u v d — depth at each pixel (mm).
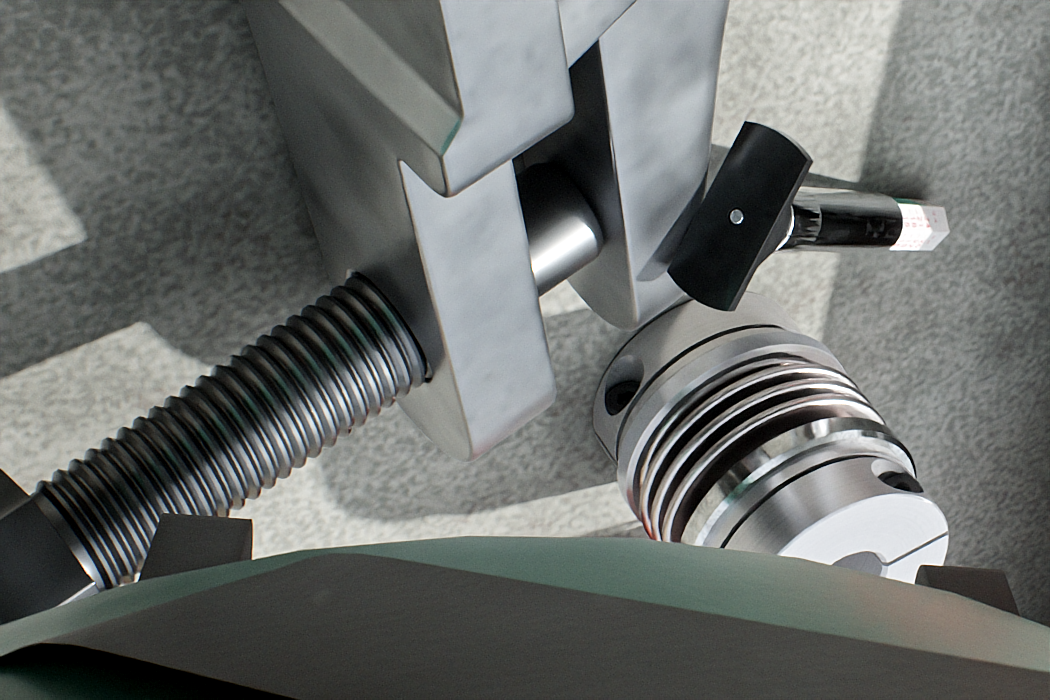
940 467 451
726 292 331
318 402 308
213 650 69
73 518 294
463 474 381
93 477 297
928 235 388
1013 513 475
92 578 296
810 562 84
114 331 325
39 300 315
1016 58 387
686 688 61
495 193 289
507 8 250
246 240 327
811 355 380
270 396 305
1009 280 425
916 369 427
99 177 307
